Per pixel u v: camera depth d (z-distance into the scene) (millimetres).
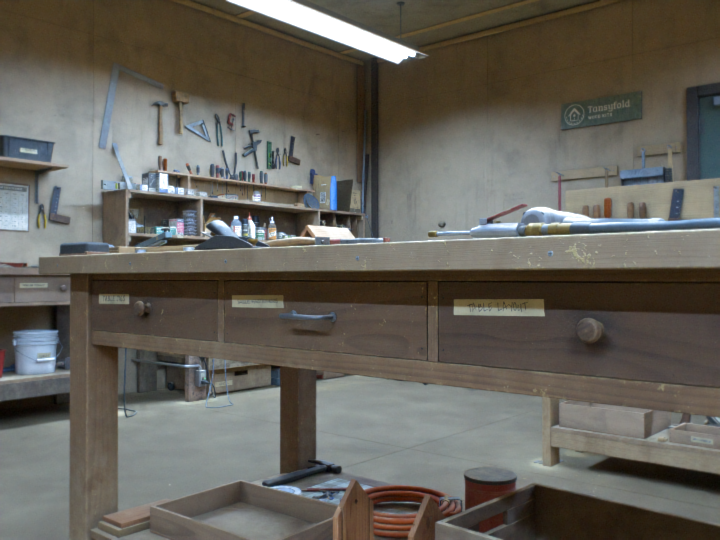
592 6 5418
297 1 4545
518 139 5846
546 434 3050
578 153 5511
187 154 5378
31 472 2957
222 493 1956
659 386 902
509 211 1075
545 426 3053
